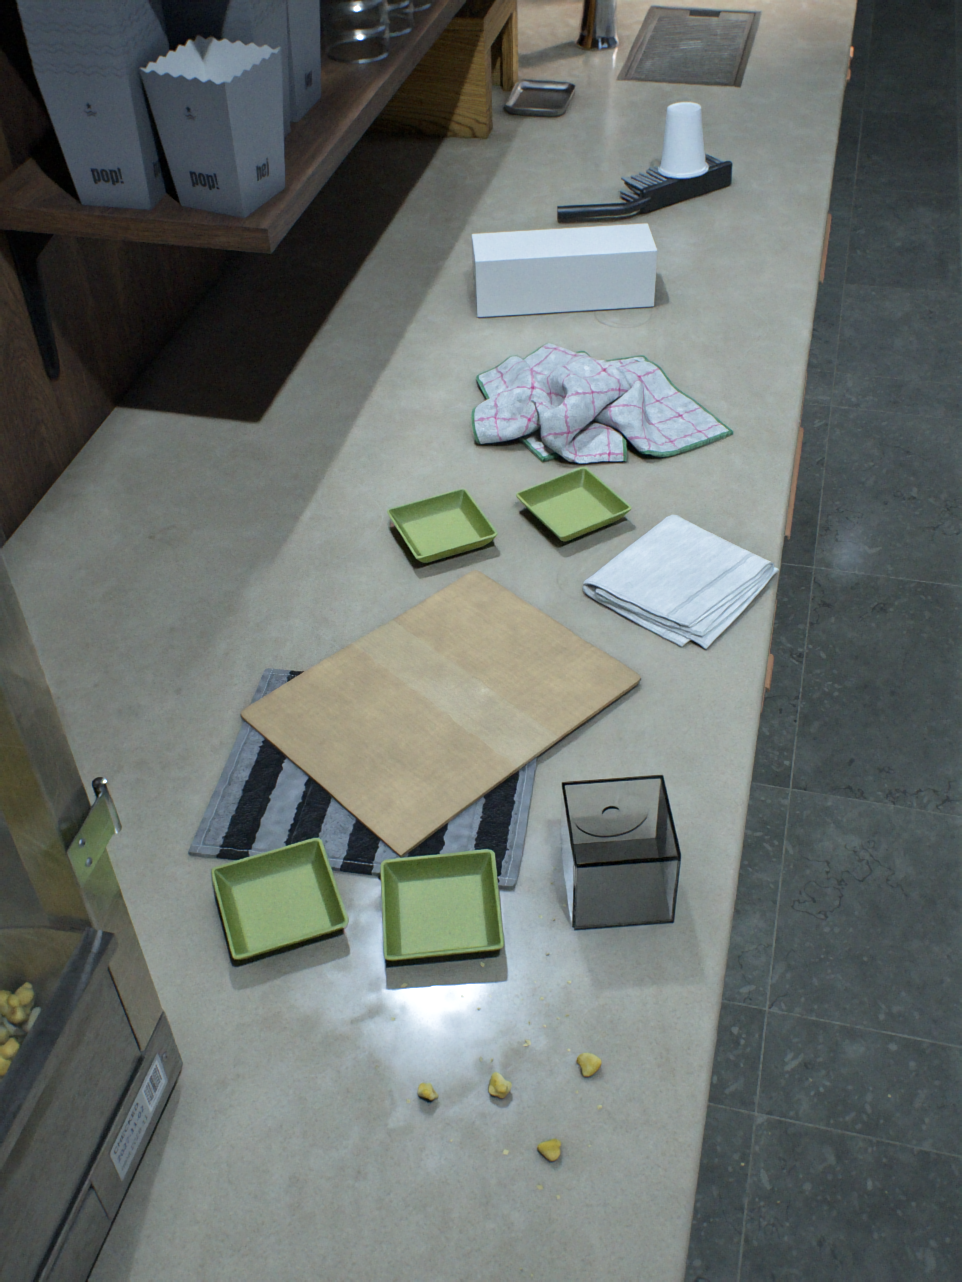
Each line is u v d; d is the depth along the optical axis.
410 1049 0.919
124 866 1.043
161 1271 0.814
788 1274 1.692
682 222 1.826
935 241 3.723
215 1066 0.914
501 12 2.037
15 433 1.340
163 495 1.401
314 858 1.030
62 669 1.210
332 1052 0.919
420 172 1.972
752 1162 1.801
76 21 1.089
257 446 1.462
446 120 2.049
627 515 1.351
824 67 2.229
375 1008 0.943
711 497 1.369
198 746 1.135
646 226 1.653
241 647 1.224
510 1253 0.816
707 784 1.086
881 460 2.970
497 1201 0.839
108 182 1.189
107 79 1.116
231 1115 0.887
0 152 1.249
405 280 1.729
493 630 1.221
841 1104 1.858
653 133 2.050
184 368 1.586
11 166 1.269
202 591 1.284
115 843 1.060
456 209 1.878
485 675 1.174
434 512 1.350
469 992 0.951
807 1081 1.884
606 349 1.588
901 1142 1.815
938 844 2.183
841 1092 1.871
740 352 1.574
